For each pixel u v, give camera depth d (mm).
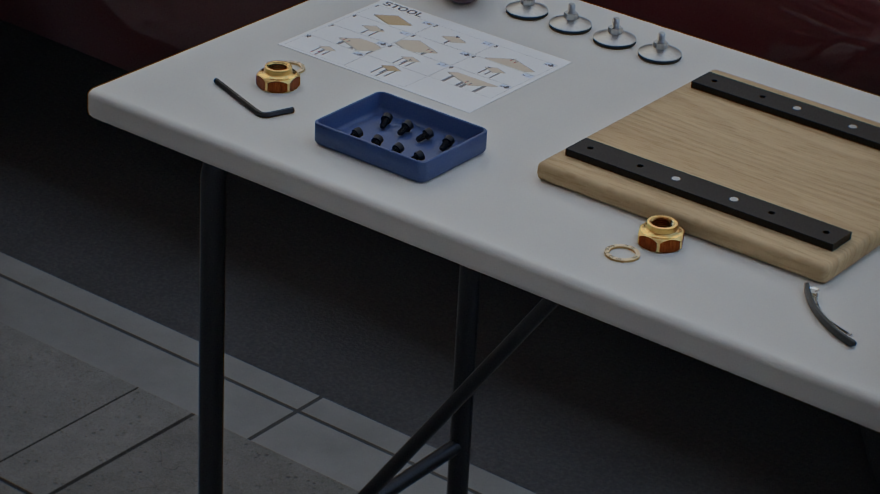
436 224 2176
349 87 2426
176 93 2392
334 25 2562
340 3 2618
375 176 2253
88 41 3866
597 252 2143
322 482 3211
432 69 2474
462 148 2274
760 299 2082
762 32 3080
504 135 2346
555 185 2256
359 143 2270
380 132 2330
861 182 2252
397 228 2199
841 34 3028
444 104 2402
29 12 3926
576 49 2540
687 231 2177
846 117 2361
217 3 3627
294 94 2405
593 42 2559
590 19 2614
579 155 2260
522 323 2501
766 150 2302
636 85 2466
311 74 2449
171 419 3329
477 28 2576
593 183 2226
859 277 2126
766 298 2084
